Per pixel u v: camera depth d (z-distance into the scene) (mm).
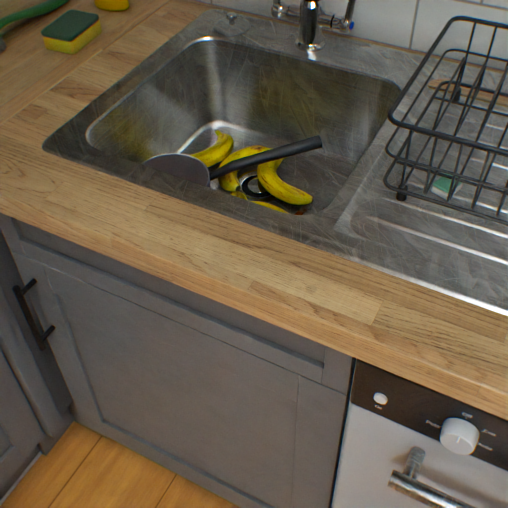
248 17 1183
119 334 1066
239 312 845
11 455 1339
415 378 675
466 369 644
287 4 1152
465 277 727
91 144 953
